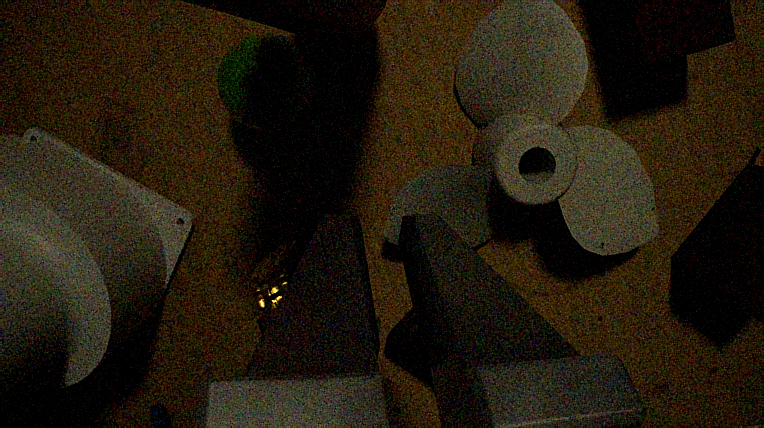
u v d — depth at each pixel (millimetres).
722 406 346
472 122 307
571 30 253
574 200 271
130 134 322
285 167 321
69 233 259
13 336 223
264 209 329
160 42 306
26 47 311
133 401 376
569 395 70
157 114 317
